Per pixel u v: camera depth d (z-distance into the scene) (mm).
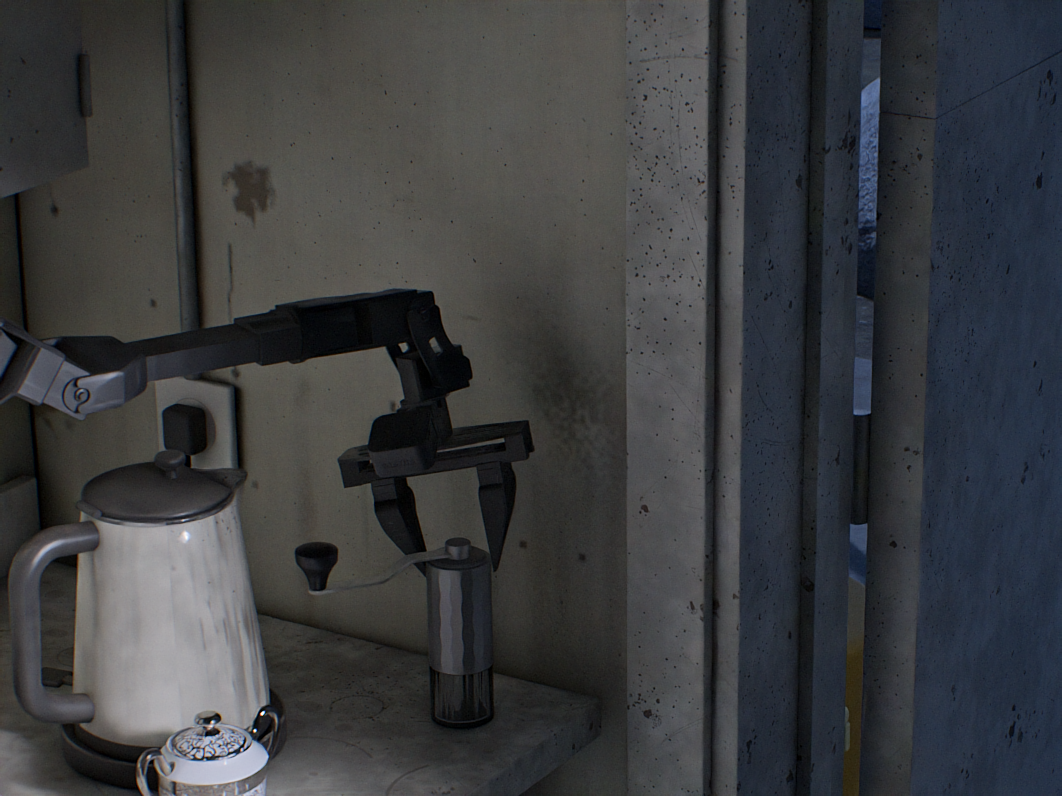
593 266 2319
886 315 2446
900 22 2351
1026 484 2725
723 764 2416
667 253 2261
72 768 2295
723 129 2219
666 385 2301
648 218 2259
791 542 2420
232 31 2417
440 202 2370
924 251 2410
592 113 2273
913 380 2455
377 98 2367
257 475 2561
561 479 2402
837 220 2349
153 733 2255
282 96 2413
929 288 2420
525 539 2440
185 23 2438
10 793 2253
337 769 2301
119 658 2243
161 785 2161
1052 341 2720
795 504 2413
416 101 2349
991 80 2464
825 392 2390
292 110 2413
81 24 2494
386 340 2264
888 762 2593
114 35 2480
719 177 2235
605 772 2480
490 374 2402
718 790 2427
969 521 2604
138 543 2214
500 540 2325
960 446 2550
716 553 2350
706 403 2291
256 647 2301
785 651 2450
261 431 2543
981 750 2745
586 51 2257
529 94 2295
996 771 2795
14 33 2213
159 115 2484
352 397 2481
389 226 2403
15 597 2198
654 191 2248
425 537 2492
